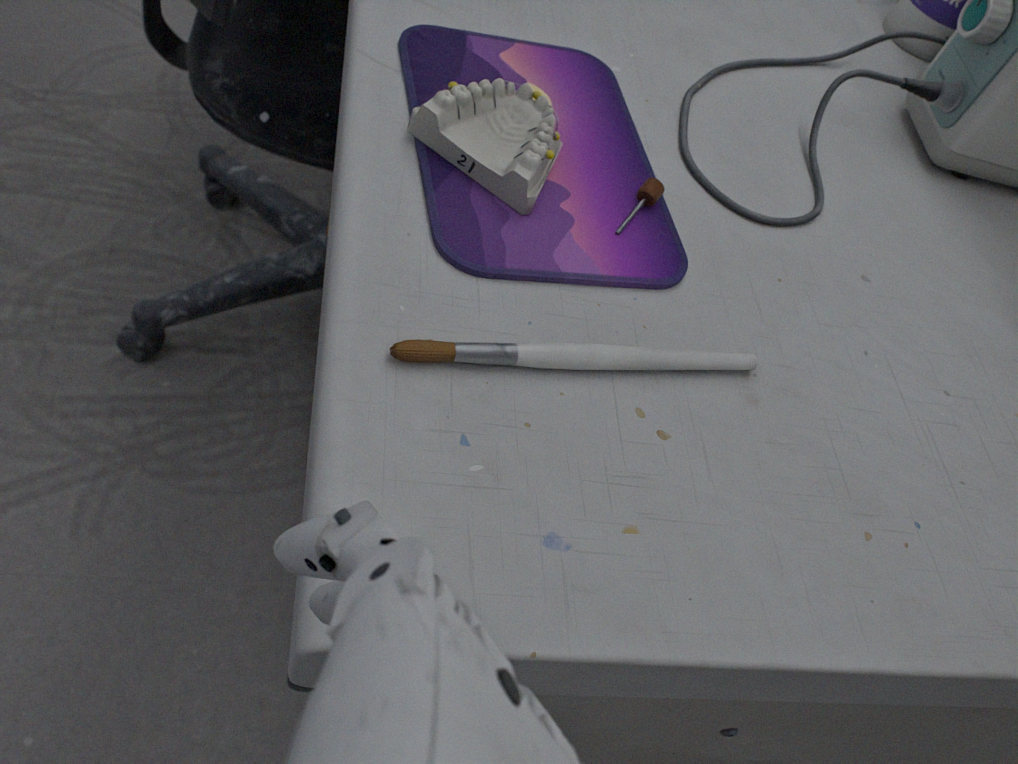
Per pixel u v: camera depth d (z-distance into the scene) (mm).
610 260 410
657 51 551
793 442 380
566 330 380
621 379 372
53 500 1113
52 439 1161
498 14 521
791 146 529
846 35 649
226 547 1142
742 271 441
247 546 1151
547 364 356
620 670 300
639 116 500
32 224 1359
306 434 1279
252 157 1591
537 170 402
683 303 413
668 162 480
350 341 342
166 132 1565
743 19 614
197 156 1552
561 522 320
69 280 1318
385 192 399
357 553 155
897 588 348
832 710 370
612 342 384
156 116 1582
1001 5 503
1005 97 510
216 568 1122
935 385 432
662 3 592
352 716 102
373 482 307
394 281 367
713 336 406
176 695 1019
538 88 479
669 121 506
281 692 1055
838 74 606
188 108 1619
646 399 369
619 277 405
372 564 140
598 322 389
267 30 948
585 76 501
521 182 399
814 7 662
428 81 453
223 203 1480
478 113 422
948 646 338
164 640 1051
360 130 420
